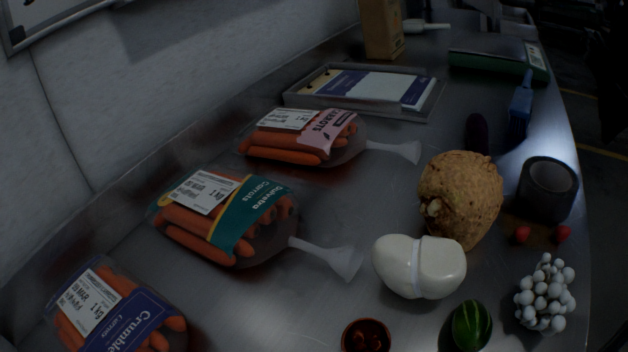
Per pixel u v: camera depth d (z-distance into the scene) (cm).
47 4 37.7
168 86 64.5
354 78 89.5
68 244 47.4
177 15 61.4
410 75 85.2
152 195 61.3
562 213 37.5
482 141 52.0
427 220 41.2
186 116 70.2
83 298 38.0
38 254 42.5
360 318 33.1
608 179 147.5
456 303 34.8
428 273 31.2
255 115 81.3
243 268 46.7
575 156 48.7
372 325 33.1
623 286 92.1
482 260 38.5
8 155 39.3
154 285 46.7
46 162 45.9
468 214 35.7
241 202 48.8
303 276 43.6
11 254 41.4
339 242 47.1
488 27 132.2
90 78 49.8
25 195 43.2
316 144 59.1
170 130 67.5
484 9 116.0
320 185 58.4
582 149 177.6
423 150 60.6
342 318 37.2
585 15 418.7
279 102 87.9
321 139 59.4
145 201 60.2
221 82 76.3
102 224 52.9
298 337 36.3
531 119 61.9
